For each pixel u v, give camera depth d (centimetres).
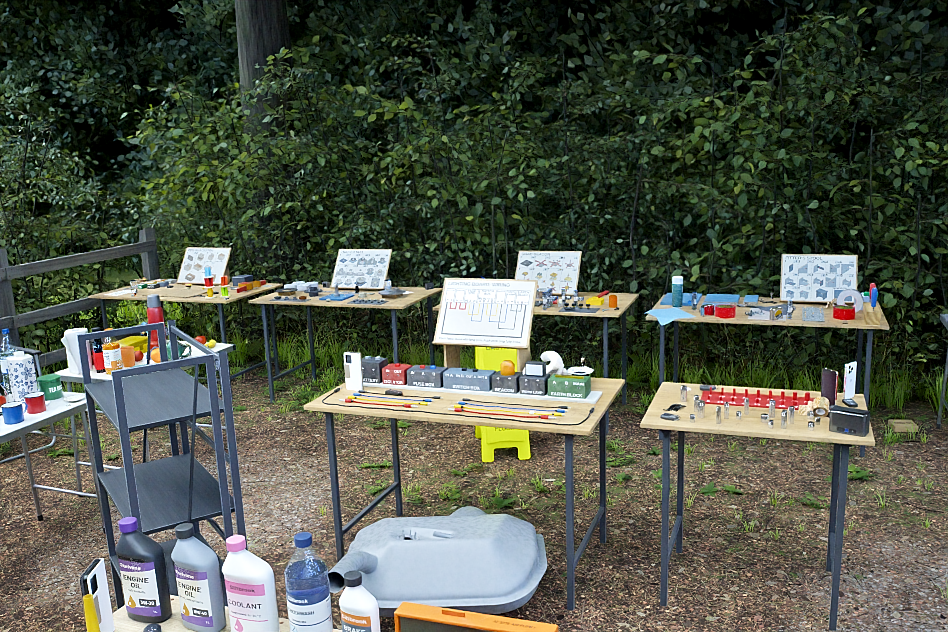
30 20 1170.7
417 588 299.3
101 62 1114.7
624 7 803.2
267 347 595.9
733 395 333.4
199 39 1163.0
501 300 369.9
